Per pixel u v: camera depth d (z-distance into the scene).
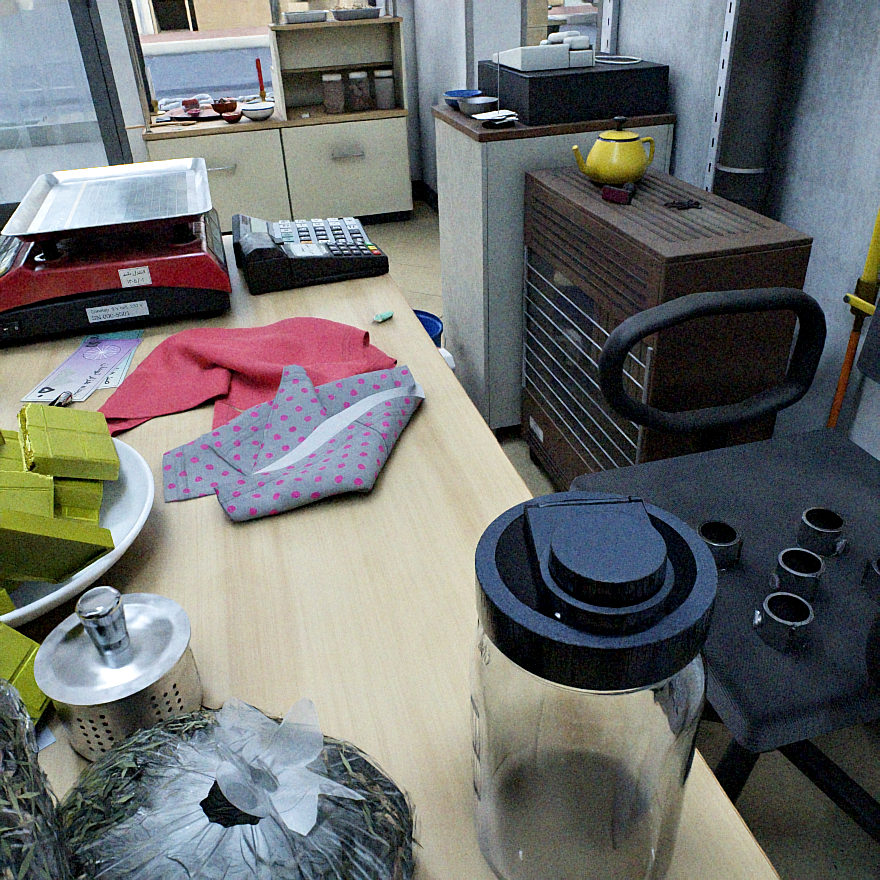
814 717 0.793
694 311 1.107
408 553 0.591
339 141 3.649
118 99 3.717
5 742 0.282
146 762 0.339
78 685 0.418
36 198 1.051
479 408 2.087
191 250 0.955
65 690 0.417
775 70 1.371
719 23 1.592
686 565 0.302
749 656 0.847
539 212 1.670
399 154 3.747
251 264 1.047
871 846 1.140
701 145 1.725
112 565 0.548
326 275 1.089
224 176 3.597
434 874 0.383
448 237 2.095
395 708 0.469
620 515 0.294
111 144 3.804
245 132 3.528
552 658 0.278
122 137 3.801
